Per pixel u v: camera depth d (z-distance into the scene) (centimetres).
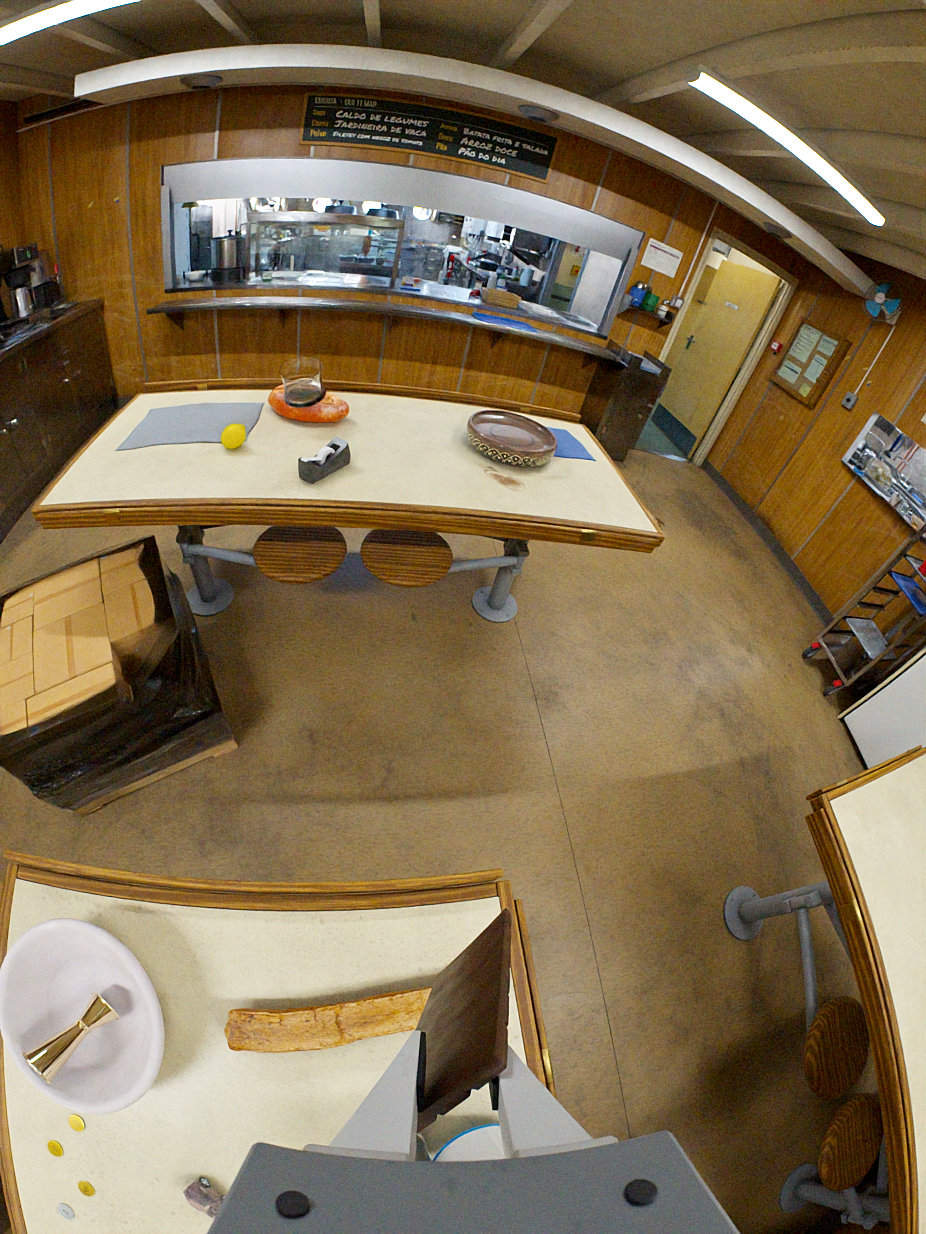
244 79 84.6
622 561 237.5
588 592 213.2
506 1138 7.2
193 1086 28.5
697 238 209.0
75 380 185.3
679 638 207.1
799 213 167.8
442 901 51.3
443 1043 13.1
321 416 118.9
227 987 37.9
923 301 136.3
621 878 126.6
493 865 123.3
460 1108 33.8
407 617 178.7
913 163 44.5
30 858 36.1
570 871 125.9
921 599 158.4
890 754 160.4
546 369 293.0
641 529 120.1
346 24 75.3
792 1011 97.2
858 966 52.0
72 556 158.9
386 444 120.5
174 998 34.9
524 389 305.1
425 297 240.1
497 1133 28.9
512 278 413.2
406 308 232.9
